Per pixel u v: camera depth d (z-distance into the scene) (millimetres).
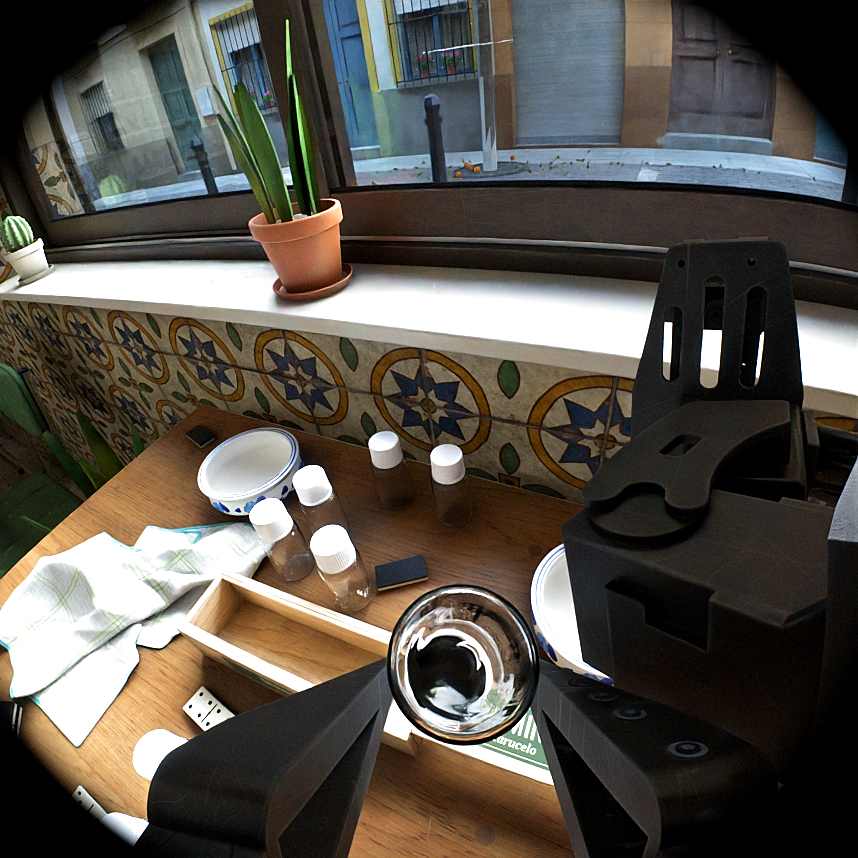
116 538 496
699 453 110
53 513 973
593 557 99
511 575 401
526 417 467
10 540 918
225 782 56
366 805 277
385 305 466
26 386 808
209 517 505
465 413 504
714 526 90
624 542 94
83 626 379
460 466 406
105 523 518
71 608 414
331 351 541
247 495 461
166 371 776
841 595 52
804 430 140
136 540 490
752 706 72
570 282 452
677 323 184
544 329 384
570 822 83
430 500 483
